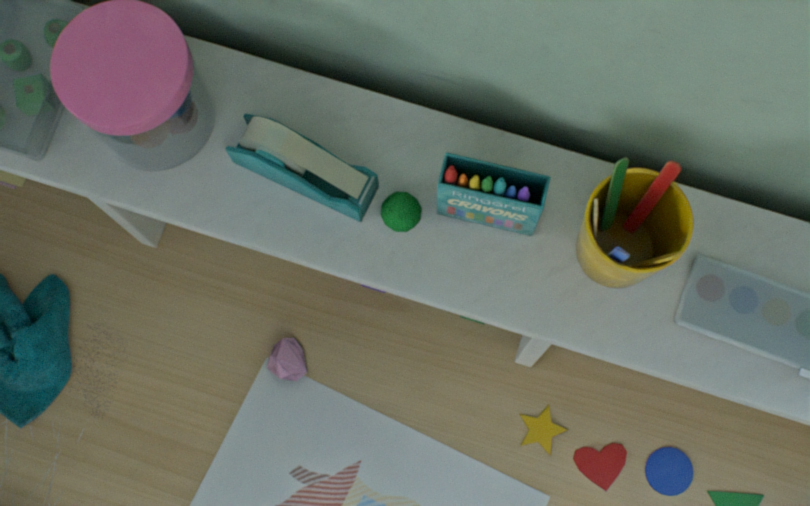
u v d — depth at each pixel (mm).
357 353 884
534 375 879
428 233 738
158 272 902
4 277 894
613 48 626
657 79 648
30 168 751
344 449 864
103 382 879
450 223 740
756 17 541
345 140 755
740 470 859
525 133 812
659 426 868
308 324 890
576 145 802
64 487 858
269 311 893
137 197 746
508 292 727
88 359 884
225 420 871
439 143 754
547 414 869
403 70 767
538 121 779
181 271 902
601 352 717
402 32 702
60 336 872
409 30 695
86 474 861
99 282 900
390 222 716
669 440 865
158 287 899
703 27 568
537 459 862
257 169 733
